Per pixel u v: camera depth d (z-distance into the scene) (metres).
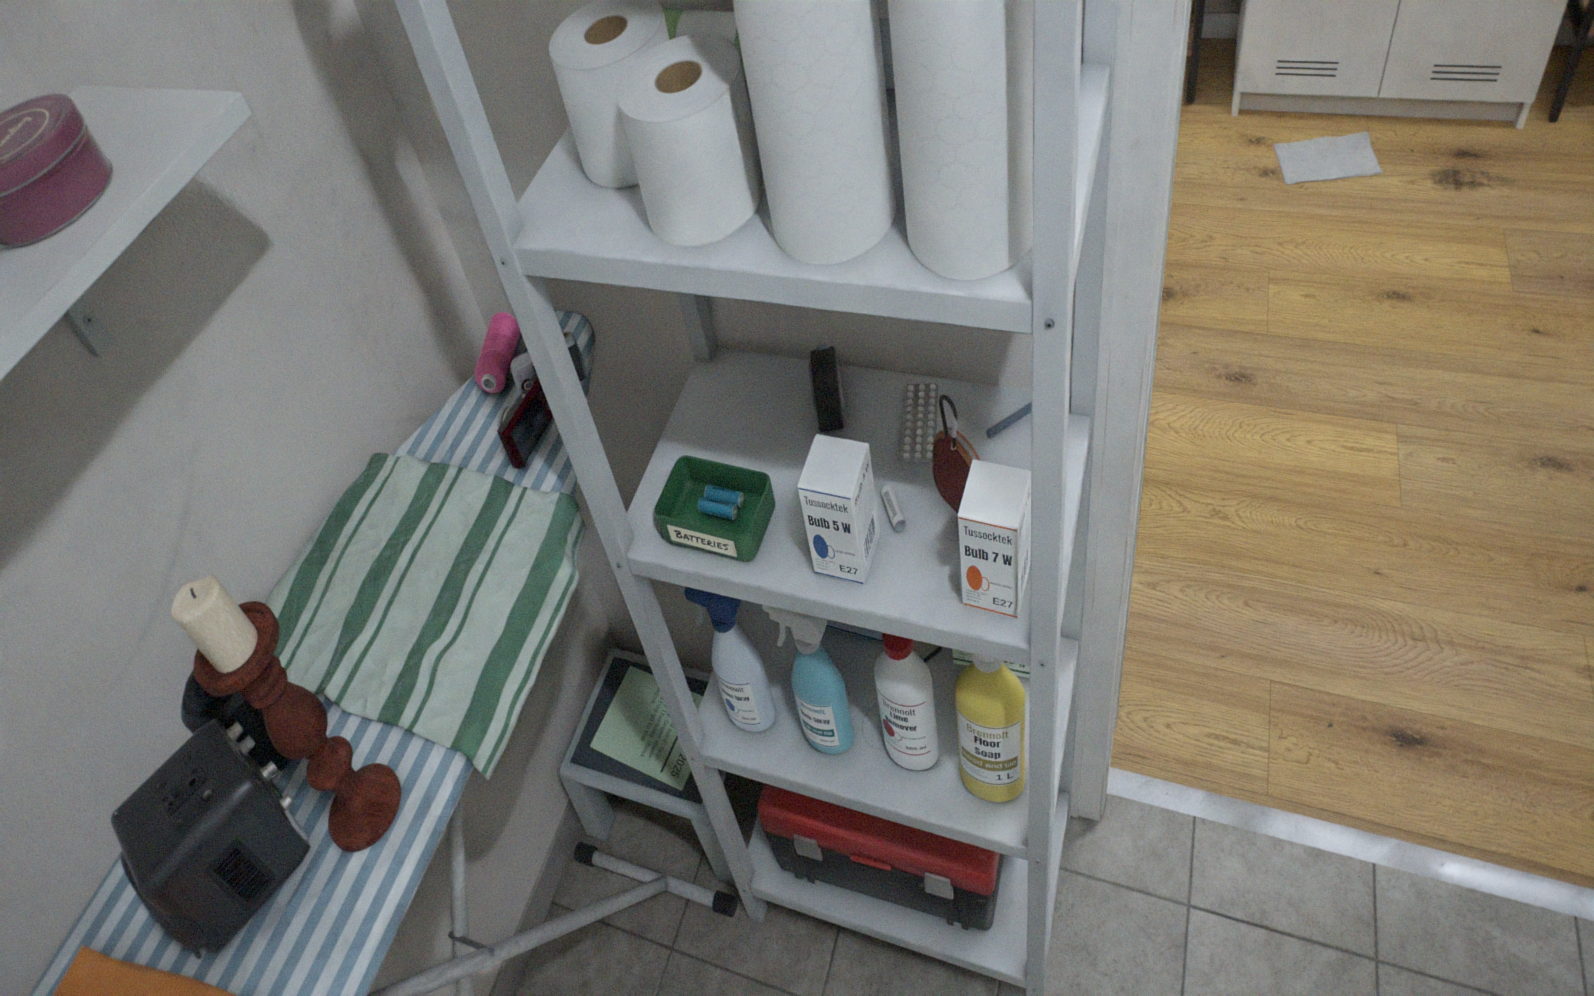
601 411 1.554
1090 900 1.693
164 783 0.891
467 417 1.288
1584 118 2.574
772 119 0.738
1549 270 2.303
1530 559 1.900
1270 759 1.774
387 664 1.078
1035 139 0.653
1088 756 1.650
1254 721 1.819
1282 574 1.980
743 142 0.823
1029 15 0.655
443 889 1.565
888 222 0.811
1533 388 2.123
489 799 1.658
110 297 0.972
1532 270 2.312
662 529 1.147
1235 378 2.290
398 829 0.962
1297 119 2.783
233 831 0.879
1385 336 2.280
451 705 1.032
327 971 0.891
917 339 1.236
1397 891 1.611
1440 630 1.852
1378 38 2.564
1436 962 1.543
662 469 1.231
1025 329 0.755
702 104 0.781
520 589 1.101
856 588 1.078
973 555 0.985
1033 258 0.712
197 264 1.057
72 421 0.950
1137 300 1.074
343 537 1.201
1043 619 0.959
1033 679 1.026
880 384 1.246
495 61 1.197
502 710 1.036
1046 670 1.008
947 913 1.559
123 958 0.934
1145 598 2.007
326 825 0.978
